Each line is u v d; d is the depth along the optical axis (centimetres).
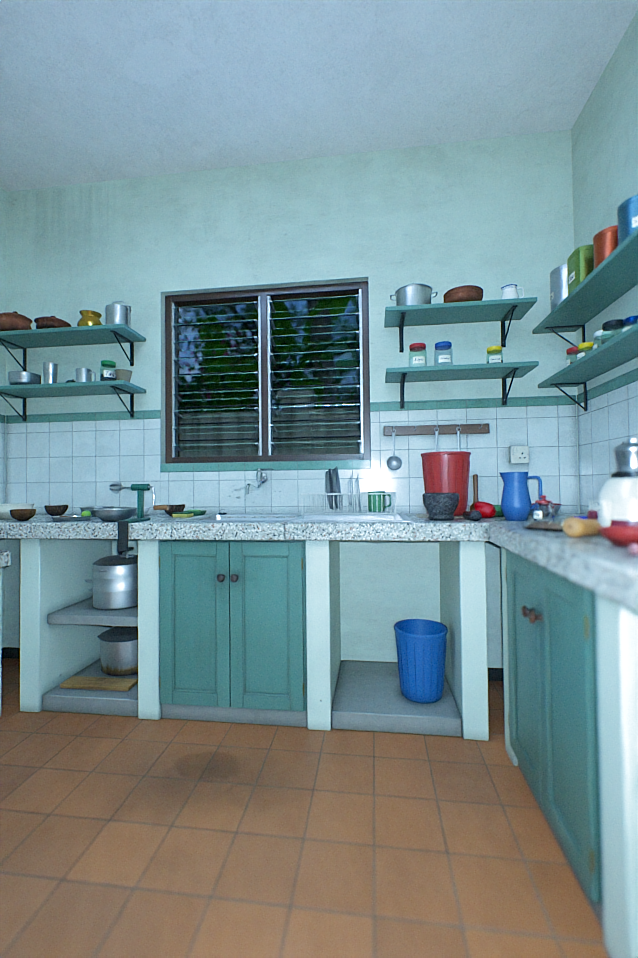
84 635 225.4
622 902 86.1
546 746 119.9
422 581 227.6
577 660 100.7
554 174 223.0
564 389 220.3
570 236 221.4
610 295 176.1
